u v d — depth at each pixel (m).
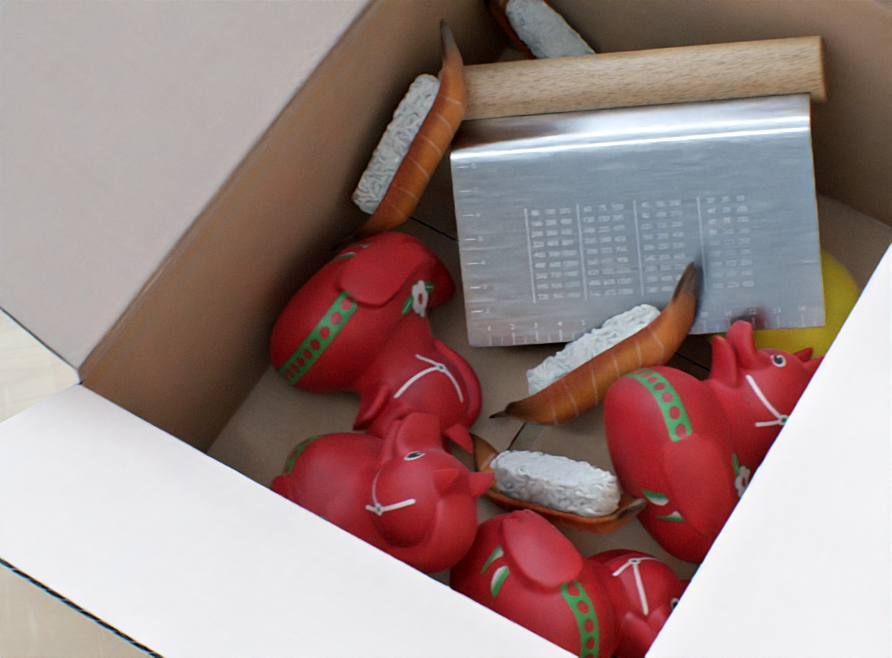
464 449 0.919
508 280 0.909
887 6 0.855
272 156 0.832
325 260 0.937
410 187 0.904
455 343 0.944
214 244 0.822
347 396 0.932
